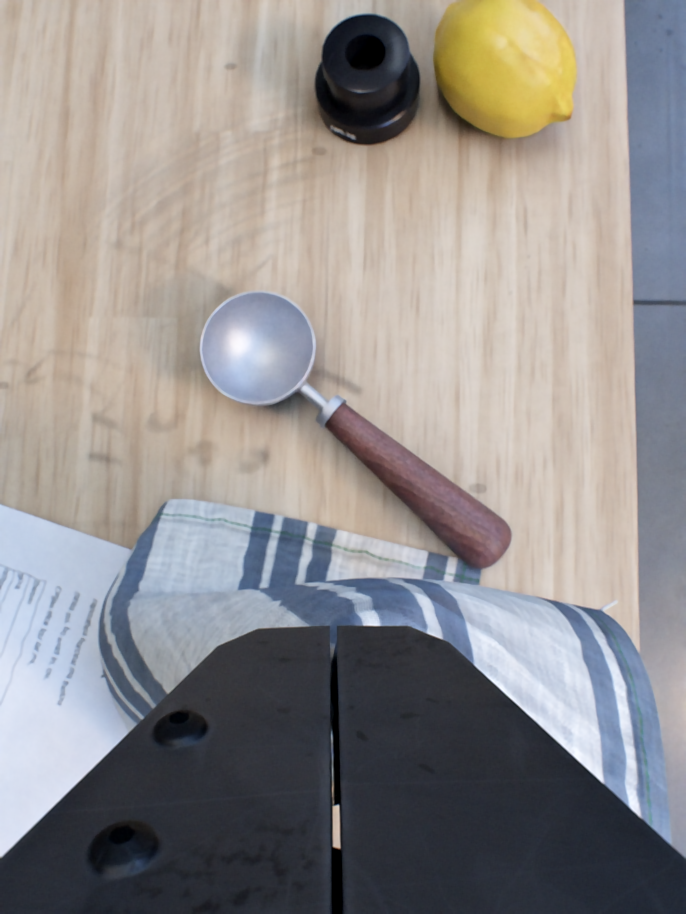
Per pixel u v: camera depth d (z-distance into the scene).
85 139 0.371
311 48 0.369
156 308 0.355
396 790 0.074
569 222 0.347
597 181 0.349
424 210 0.353
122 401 0.350
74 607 0.337
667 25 1.320
